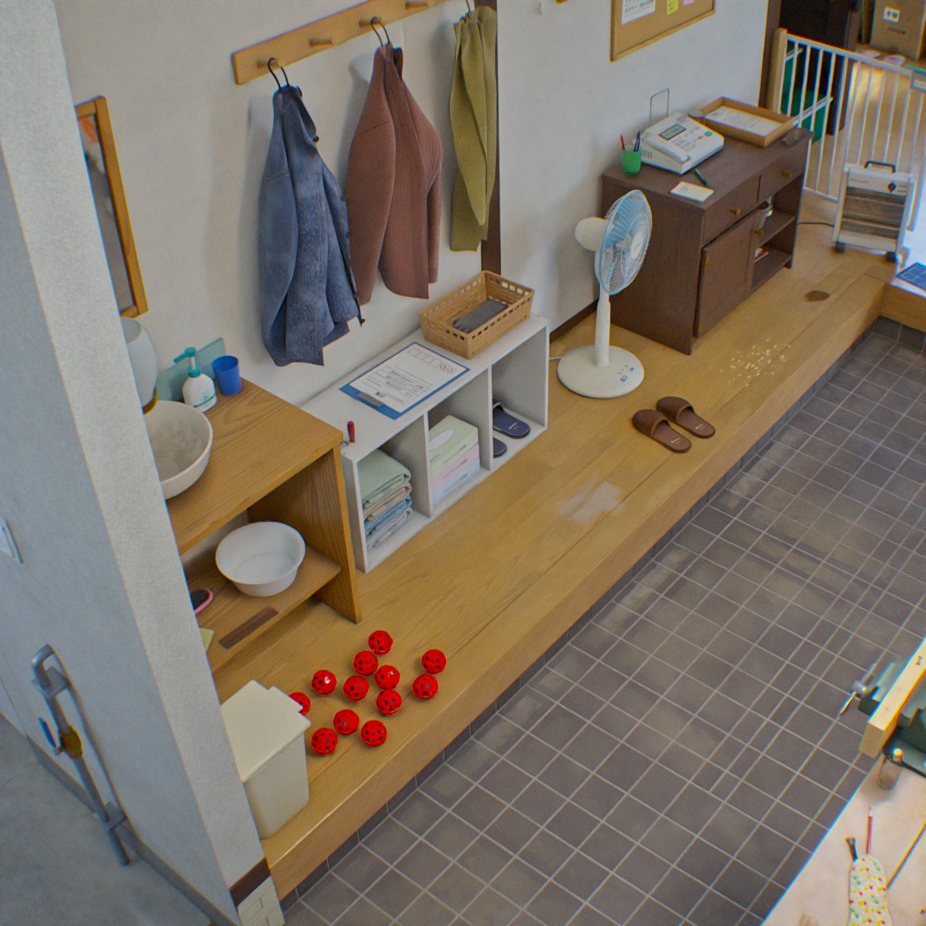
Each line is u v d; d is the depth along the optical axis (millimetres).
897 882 2022
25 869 3021
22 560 2323
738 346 4366
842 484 4160
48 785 3240
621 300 4400
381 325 3580
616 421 4036
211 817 2460
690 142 4173
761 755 3278
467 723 3259
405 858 3057
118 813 2923
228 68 2708
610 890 2964
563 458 3893
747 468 4242
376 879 3009
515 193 3843
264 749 2633
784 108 5571
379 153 3037
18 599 2504
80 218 1604
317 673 3133
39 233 1560
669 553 3921
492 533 3628
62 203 1569
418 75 3239
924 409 4485
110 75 2458
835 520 4017
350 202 3150
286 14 2773
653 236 4138
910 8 6505
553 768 3272
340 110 3061
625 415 4062
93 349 1721
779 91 5012
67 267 1622
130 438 1854
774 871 2983
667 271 4180
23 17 1397
